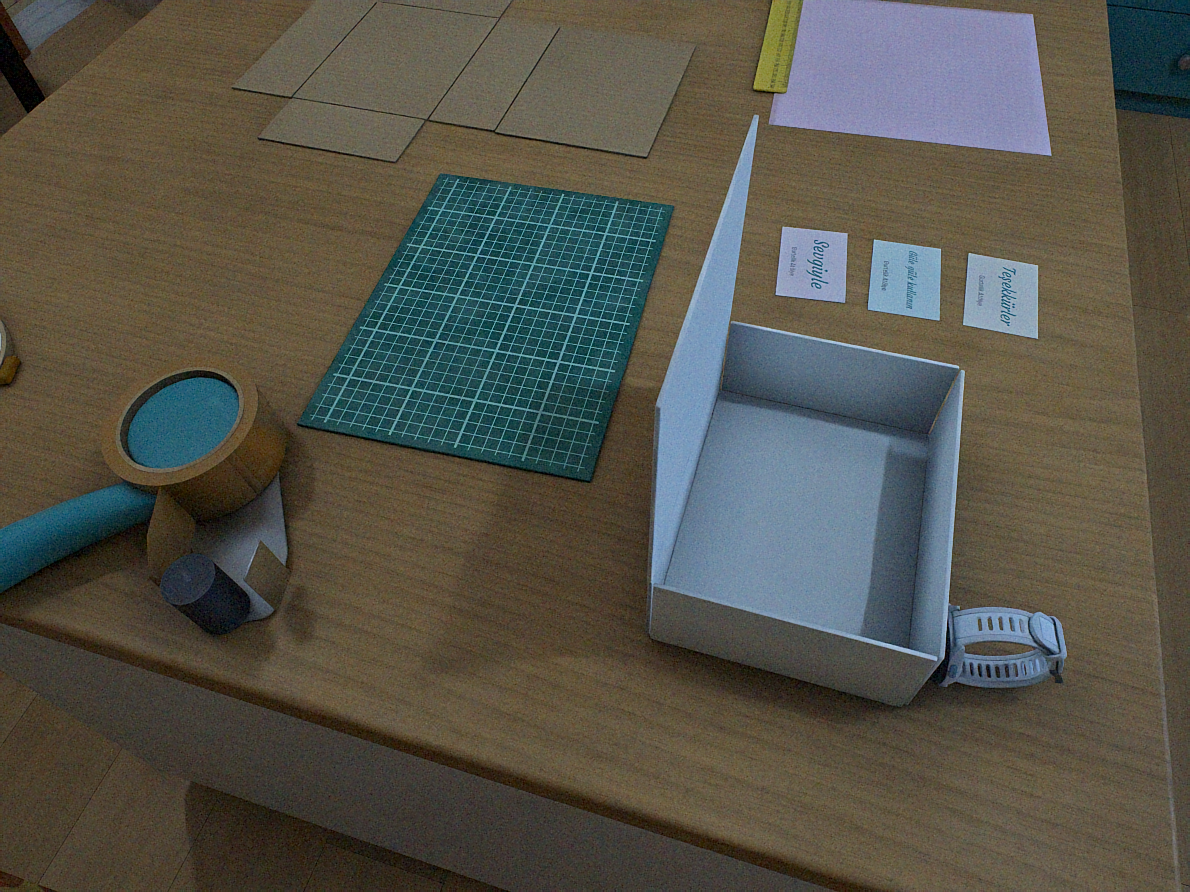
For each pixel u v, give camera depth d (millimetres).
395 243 736
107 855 1266
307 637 522
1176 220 2045
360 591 540
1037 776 464
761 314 675
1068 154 787
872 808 456
